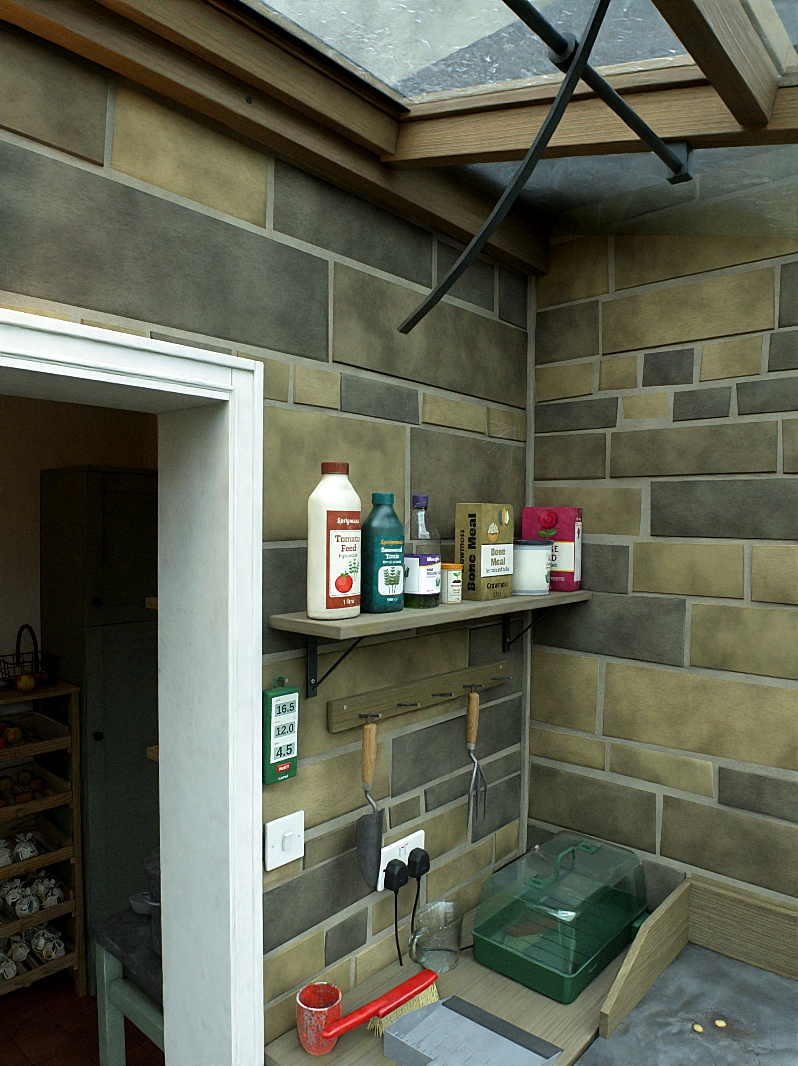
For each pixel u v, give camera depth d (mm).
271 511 1245
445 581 1433
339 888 1394
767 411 1490
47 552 2801
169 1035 1318
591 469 1760
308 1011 1209
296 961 1307
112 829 2685
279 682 1267
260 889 1214
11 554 2772
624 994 1315
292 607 1288
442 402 1592
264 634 1244
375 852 1363
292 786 1296
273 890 1274
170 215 1085
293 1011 1308
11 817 2441
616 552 1718
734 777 1539
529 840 1890
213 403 1181
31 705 2842
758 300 1492
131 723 2738
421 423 1553
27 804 2482
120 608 2686
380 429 1451
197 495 1216
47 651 2818
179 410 1250
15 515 2780
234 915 1181
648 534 1672
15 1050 2339
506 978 1449
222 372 1139
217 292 1151
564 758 1821
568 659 1810
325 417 1339
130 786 2739
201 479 1207
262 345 1227
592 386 1758
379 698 1426
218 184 1145
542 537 1741
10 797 2604
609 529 1736
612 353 1722
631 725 1703
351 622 1159
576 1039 1269
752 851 1518
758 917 1476
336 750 1386
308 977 1336
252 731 1199
